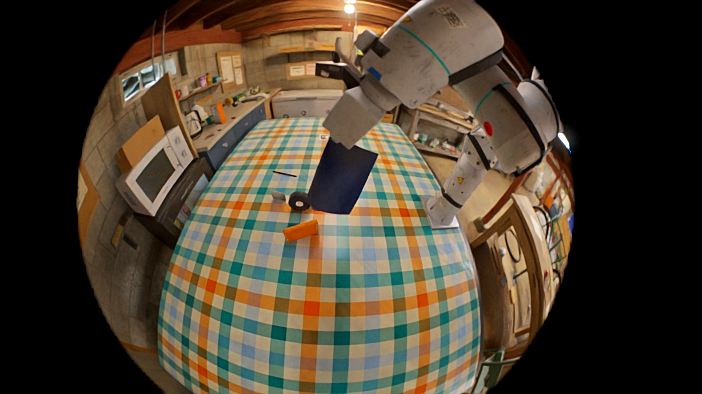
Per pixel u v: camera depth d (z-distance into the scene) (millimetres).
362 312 361
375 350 280
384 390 174
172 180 560
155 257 638
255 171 750
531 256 334
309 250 490
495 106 72
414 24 57
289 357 267
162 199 490
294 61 1642
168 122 519
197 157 762
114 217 264
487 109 87
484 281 912
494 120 83
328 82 1934
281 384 199
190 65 650
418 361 226
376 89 148
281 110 1768
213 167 871
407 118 2294
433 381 146
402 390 159
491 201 1687
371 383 202
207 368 169
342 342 304
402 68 102
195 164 707
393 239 515
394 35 81
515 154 68
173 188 571
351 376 227
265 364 241
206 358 197
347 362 261
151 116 431
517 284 664
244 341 280
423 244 495
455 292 357
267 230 533
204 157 743
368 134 1039
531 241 361
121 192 284
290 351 281
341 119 173
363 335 315
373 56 113
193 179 665
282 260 464
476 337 203
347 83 173
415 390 143
